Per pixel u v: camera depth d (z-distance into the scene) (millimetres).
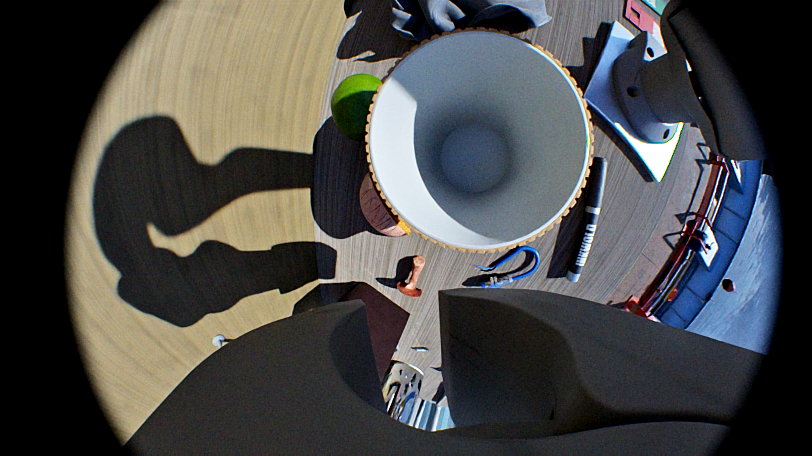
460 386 56
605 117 87
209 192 86
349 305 56
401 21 84
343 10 86
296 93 123
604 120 91
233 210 117
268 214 164
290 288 241
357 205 215
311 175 208
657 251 604
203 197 81
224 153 86
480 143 143
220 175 91
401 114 79
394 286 258
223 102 61
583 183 52
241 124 88
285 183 172
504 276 191
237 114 79
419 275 235
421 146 116
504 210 101
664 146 62
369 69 134
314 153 195
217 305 115
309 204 227
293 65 97
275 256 195
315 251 280
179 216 61
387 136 78
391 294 268
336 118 118
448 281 226
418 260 213
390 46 117
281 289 221
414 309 269
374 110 63
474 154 149
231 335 135
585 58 69
